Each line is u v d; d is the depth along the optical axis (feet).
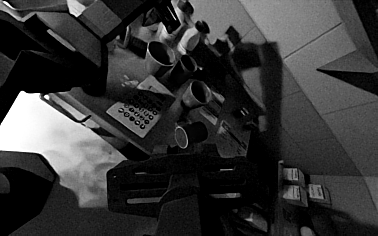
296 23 1.564
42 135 1.174
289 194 2.629
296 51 1.753
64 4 1.215
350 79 1.723
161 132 1.451
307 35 1.597
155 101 1.476
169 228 0.217
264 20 1.666
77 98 1.107
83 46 0.604
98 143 1.392
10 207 0.864
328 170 3.084
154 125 1.431
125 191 0.389
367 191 2.600
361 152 2.399
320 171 3.225
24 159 1.053
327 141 2.537
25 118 1.149
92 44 0.617
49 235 1.017
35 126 1.168
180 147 1.527
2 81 0.427
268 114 2.670
